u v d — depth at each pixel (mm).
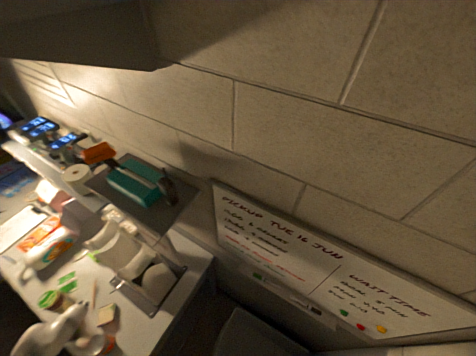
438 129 297
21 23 288
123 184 745
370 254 541
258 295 1358
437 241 414
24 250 1270
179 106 557
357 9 261
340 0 264
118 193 791
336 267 636
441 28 236
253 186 616
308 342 1468
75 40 348
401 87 288
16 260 1249
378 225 465
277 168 515
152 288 1009
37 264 1161
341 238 560
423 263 468
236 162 585
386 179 386
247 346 1535
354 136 365
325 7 276
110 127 874
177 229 1351
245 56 375
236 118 480
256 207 654
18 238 1336
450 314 508
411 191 376
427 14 234
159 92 563
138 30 433
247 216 721
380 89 302
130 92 634
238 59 385
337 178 441
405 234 443
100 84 695
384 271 532
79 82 762
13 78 1117
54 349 646
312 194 510
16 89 1215
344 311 798
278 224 651
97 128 955
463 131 284
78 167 1005
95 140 1073
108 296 1131
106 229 958
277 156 490
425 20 238
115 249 1047
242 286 1422
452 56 245
